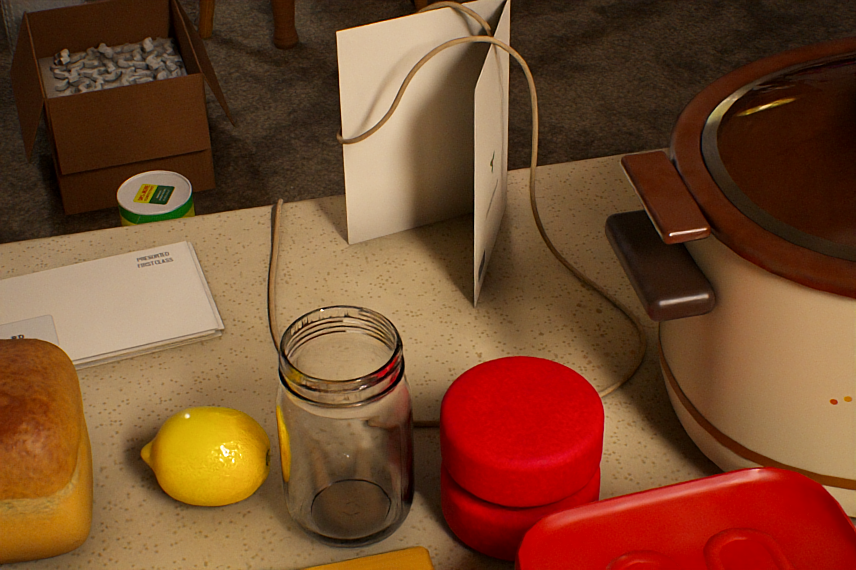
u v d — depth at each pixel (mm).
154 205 1450
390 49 1118
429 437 1043
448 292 1158
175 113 2707
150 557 967
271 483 1013
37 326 1125
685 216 894
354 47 1105
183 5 3354
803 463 938
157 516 993
